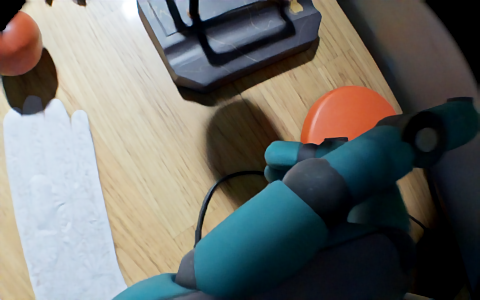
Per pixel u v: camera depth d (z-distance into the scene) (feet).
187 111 0.758
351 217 0.323
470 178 0.827
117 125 0.724
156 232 0.753
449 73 0.688
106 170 0.723
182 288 0.224
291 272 0.200
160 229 0.754
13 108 0.661
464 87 0.662
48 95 0.685
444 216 0.928
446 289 0.855
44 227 0.680
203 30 0.686
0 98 0.657
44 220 0.673
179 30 0.672
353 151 0.216
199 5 0.678
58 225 0.693
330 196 0.208
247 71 0.753
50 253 0.687
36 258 0.679
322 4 0.827
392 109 0.809
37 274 0.685
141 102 0.734
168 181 0.755
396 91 0.936
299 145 0.353
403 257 0.197
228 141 0.783
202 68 0.698
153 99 0.740
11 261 0.677
